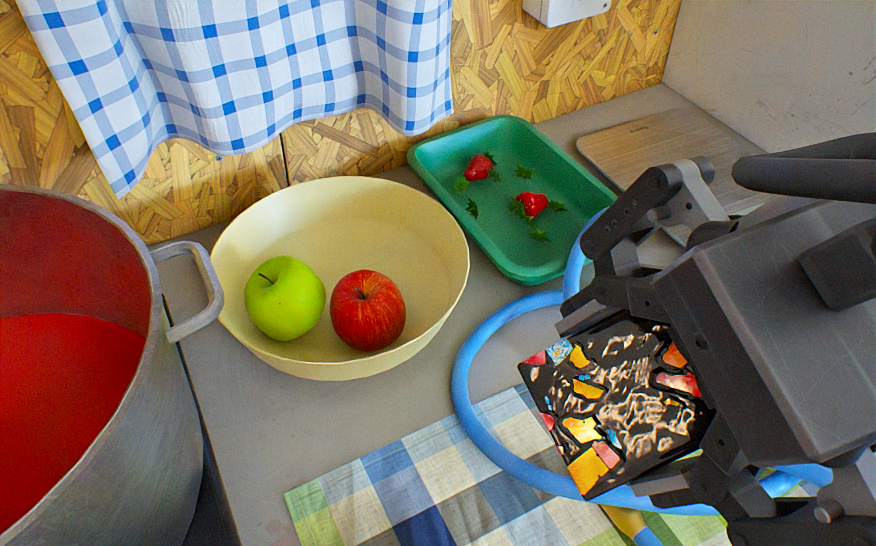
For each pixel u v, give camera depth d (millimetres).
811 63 784
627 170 821
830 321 139
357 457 578
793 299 140
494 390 623
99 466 356
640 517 522
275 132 675
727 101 900
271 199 707
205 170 746
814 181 134
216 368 645
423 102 699
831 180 130
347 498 552
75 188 694
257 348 566
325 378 588
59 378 527
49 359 540
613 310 316
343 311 615
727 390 148
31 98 628
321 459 578
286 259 632
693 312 150
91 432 494
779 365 135
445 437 589
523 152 851
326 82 687
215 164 747
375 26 667
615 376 320
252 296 617
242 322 644
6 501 460
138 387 373
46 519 335
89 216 483
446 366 643
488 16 797
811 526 241
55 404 511
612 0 868
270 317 610
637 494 311
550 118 939
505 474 565
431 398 618
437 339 665
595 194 760
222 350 660
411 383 630
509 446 582
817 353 137
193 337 672
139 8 574
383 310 613
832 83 770
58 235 514
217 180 760
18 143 646
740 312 139
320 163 809
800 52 792
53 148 662
